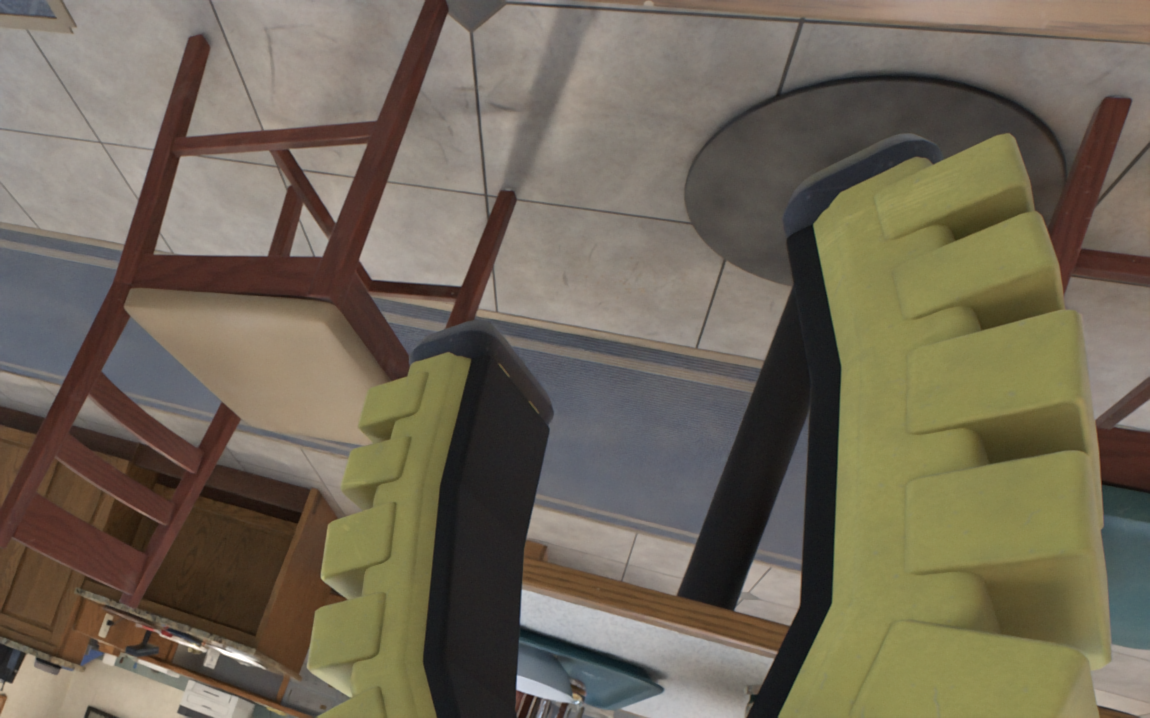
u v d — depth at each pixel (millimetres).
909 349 84
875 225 91
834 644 79
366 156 1205
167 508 1718
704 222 1417
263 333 1271
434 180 1589
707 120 1252
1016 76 1036
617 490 2664
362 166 1205
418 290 1584
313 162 1664
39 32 1586
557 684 1259
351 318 1255
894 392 83
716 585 1236
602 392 2117
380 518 122
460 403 124
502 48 1259
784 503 2342
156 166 1426
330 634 120
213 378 1511
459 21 1240
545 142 1403
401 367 1406
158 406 3515
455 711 105
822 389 90
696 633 929
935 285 84
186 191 1919
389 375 1384
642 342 1844
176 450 1677
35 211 2267
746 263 1474
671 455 2308
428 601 114
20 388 4008
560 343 1971
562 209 1541
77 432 4304
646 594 945
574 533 3190
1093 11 224
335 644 119
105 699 6716
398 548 119
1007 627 80
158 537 1739
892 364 84
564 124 1353
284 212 1742
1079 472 71
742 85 1177
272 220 1908
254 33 1401
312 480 3747
